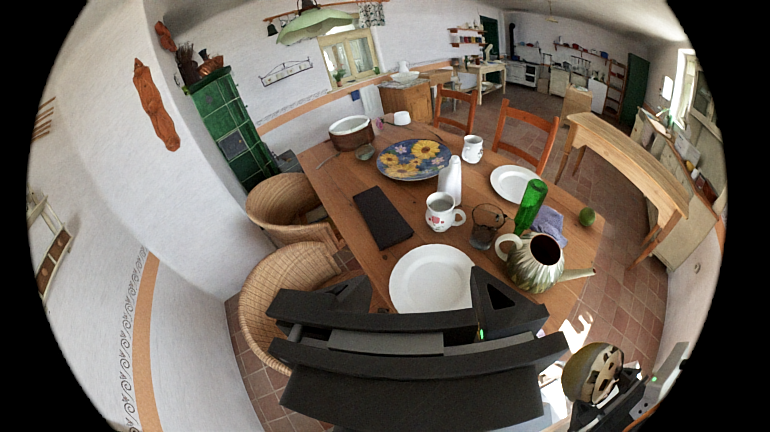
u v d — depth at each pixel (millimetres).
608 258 821
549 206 573
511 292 78
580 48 2179
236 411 518
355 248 653
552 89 3393
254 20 1294
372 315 63
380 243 626
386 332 58
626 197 1053
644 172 455
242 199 1319
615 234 904
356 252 640
